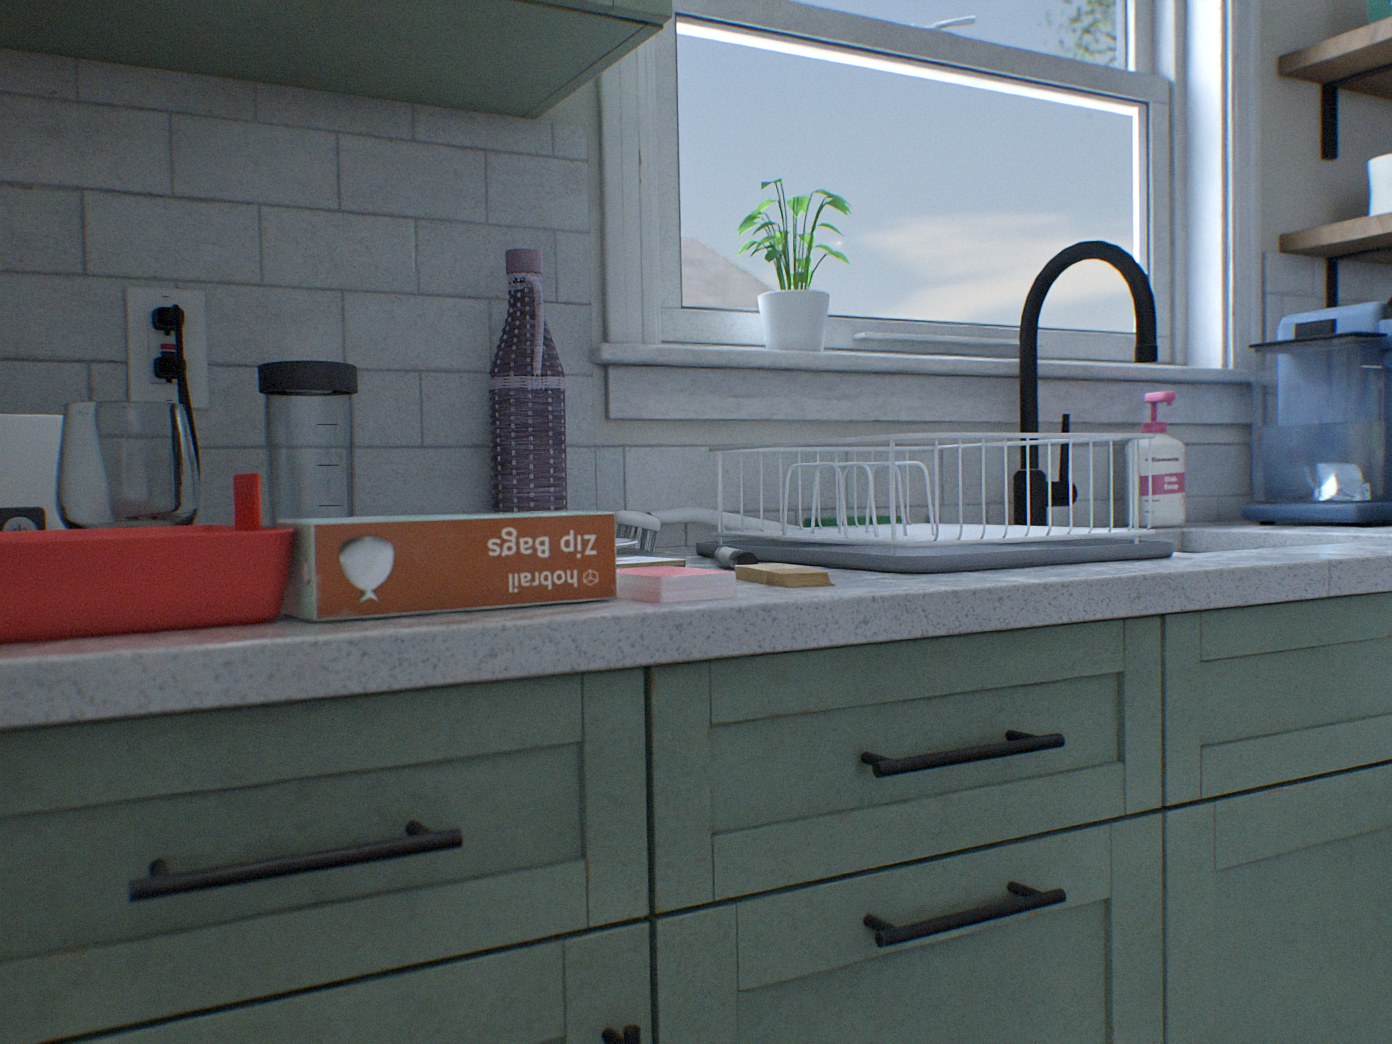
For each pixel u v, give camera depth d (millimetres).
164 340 1166
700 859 769
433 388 1300
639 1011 751
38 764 590
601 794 735
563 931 725
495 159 1327
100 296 1145
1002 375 1668
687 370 1445
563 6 1042
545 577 758
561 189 1365
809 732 817
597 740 733
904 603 811
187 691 598
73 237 1133
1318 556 1064
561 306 1369
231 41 1098
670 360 1403
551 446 1258
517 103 1292
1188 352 1973
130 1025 621
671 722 757
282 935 647
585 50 1139
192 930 627
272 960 645
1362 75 1959
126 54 1125
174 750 620
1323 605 1066
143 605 650
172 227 1173
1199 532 1628
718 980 778
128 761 609
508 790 715
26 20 1040
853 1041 840
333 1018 661
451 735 689
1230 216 1909
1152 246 1945
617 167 1392
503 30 1085
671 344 1524
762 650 758
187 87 1177
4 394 1109
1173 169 1957
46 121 1120
